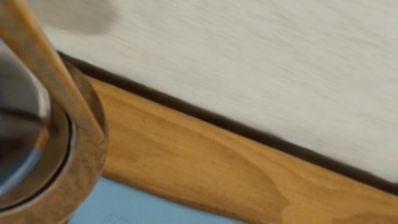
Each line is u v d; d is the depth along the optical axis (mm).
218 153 338
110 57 336
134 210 309
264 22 229
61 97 85
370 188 351
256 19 229
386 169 355
